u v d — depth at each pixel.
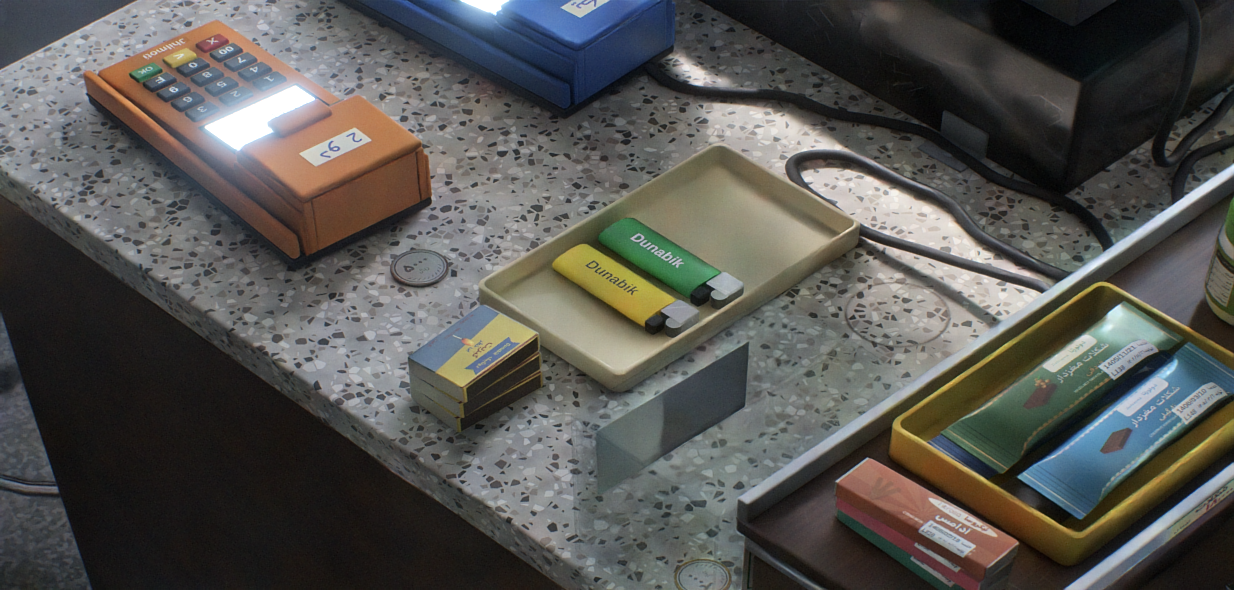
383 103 1.557
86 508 1.843
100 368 1.625
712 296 1.432
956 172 1.516
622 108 1.553
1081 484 1.145
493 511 1.349
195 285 1.457
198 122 1.492
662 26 1.551
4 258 1.617
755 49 1.588
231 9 1.615
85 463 1.775
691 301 1.440
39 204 1.513
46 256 1.561
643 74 1.573
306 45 1.592
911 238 1.480
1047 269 1.455
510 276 1.446
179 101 1.503
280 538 1.600
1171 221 1.279
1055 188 1.498
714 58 1.583
